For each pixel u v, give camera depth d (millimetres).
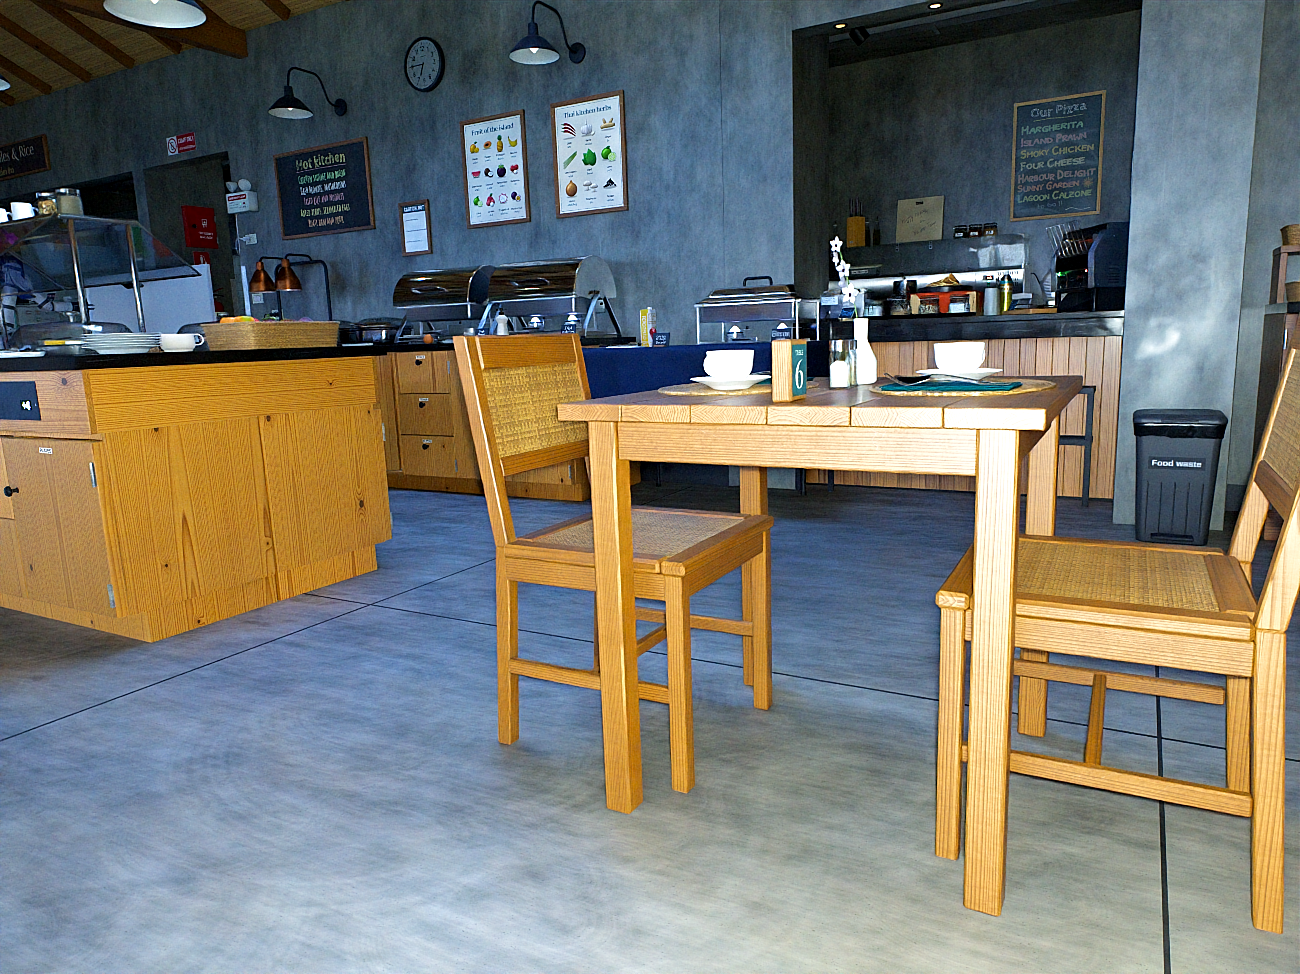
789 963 1184
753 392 1506
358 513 3251
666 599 1578
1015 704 1966
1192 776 1631
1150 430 3264
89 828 1584
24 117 7728
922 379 1425
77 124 7362
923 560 3207
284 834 1542
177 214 7305
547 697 2094
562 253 5213
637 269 4983
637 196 4905
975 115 6355
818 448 1278
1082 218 6133
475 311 5052
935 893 1320
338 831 1546
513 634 1812
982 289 6207
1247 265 3673
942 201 6519
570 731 1908
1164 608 1217
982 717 1215
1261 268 3651
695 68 4611
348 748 1864
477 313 5069
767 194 4535
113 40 6661
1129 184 5961
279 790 1697
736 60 4495
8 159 7908
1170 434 3235
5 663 2459
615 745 1543
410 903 1339
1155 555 1503
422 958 1219
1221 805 1206
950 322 4171
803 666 2232
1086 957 1176
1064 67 6032
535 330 4749
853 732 1857
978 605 1191
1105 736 1800
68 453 2474
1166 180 3388
